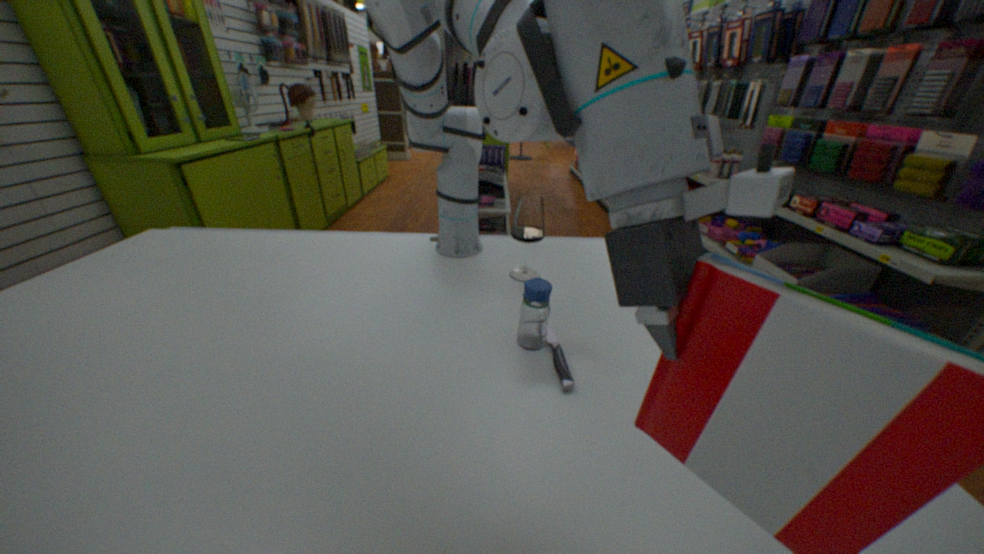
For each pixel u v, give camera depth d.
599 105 0.257
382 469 0.479
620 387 0.621
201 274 0.949
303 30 3.454
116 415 0.545
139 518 0.418
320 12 3.856
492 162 3.110
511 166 6.150
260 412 0.557
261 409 0.562
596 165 0.273
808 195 1.597
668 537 0.413
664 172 0.247
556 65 0.301
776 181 0.200
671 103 0.242
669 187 0.265
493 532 0.414
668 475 0.480
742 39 2.046
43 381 0.602
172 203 1.790
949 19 1.228
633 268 0.274
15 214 1.448
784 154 1.837
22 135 1.463
